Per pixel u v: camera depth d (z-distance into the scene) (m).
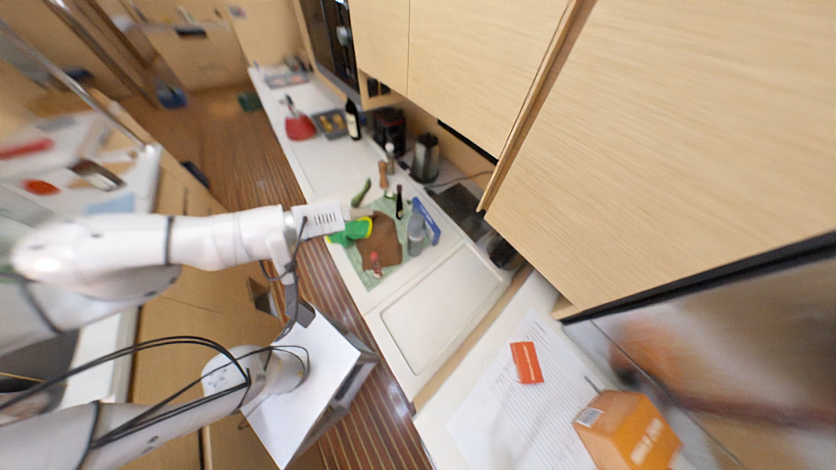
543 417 0.290
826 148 0.109
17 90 1.960
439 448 0.259
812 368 0.143
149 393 0.430
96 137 0.916
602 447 0.242
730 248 0.160
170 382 0.484
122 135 1.094
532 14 0.206
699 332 0.197
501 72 0.264
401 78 0.451
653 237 0.204
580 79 0.199
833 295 0.124
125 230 0.159
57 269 0.130
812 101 0.107
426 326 0.547
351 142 1.078
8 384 0.425
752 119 0.127
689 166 0.161
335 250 0.644
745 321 0.166
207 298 0.758
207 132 2.540
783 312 0.146
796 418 0.161
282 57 1.801
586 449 0.268
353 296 0.561
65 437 0.167
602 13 0.164
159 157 0.853
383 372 1.170
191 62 3.030
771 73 0.114
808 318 0.136
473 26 0.265
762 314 0.155
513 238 0.388
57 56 2.392
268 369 0.416
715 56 0.129
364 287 0.581
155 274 0.185
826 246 0.127
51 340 0.433
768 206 0.135
